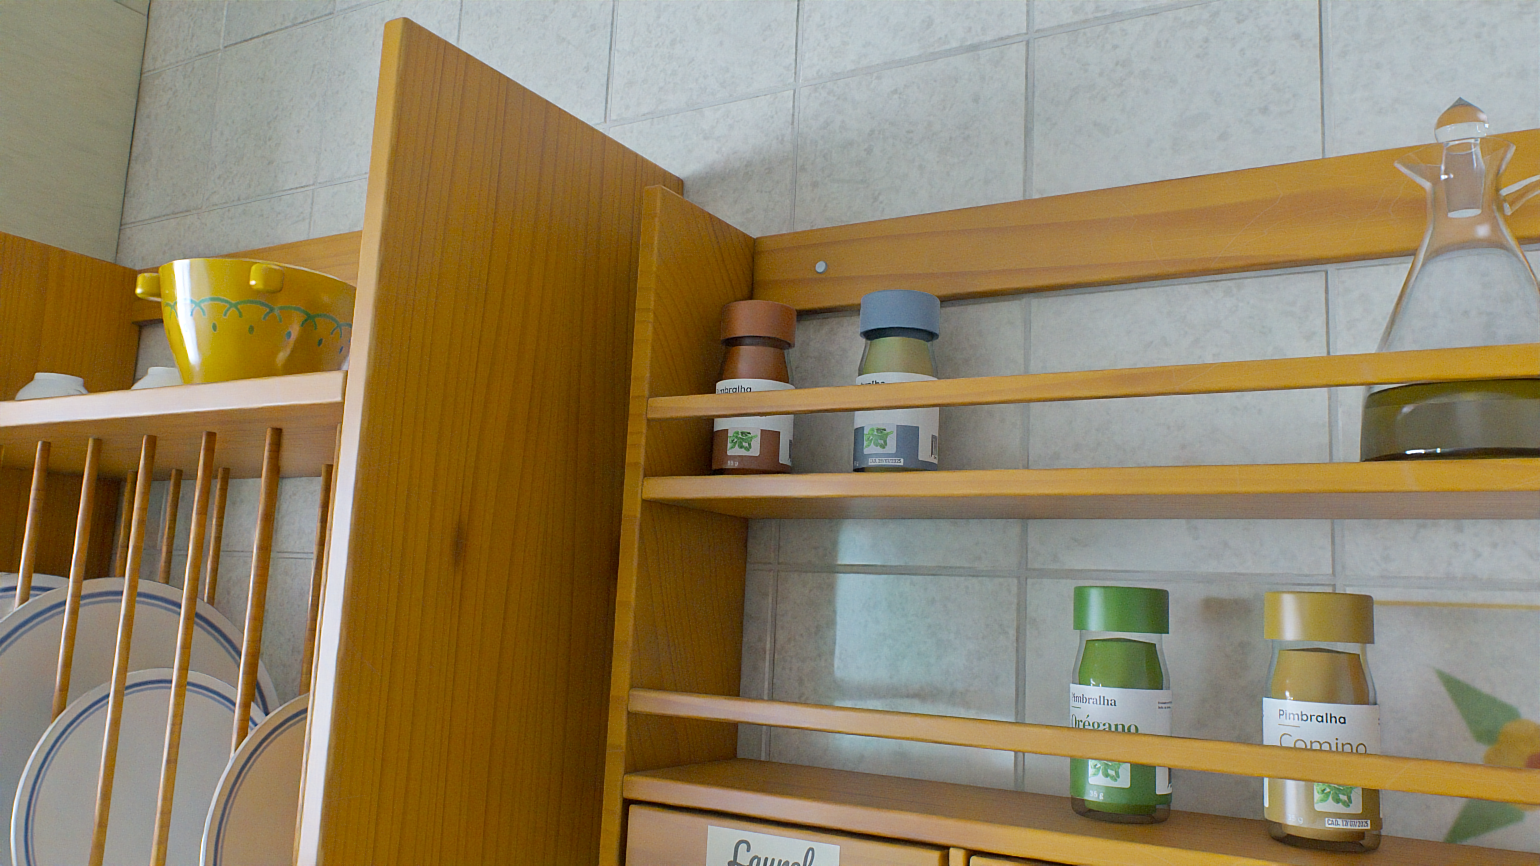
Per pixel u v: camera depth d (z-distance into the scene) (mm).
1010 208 648
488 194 622
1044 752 496
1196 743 467
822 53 742
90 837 715
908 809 530
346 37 987
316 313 770
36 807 688
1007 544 633
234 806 614
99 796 679
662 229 649
